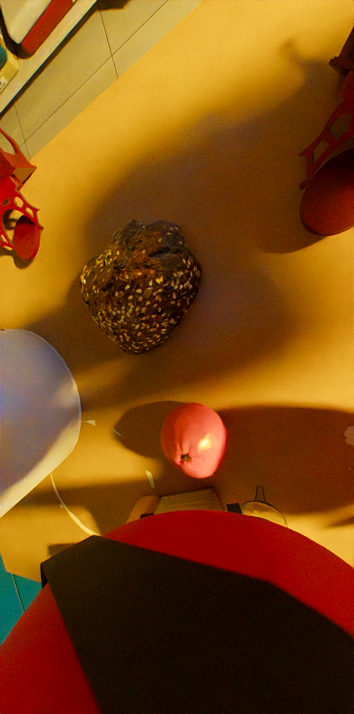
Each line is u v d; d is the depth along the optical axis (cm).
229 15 16.3
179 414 18.5
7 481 18.7
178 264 17.7
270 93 15.9
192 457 16.8
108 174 21.8
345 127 14.6
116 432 25.8
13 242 28.3
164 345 22.0
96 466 28.0
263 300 17.9
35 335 27.8
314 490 18.4
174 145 19.0
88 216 23.4
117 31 96.6
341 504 17.7
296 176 16.0
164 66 18.5
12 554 39.3
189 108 18.2
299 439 18.3
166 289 17.6
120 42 96.7
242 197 17.5
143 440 24.6
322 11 14.3
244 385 19.4
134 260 17.7
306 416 17.9
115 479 27.0
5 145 131.0
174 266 17.6
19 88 114.6
